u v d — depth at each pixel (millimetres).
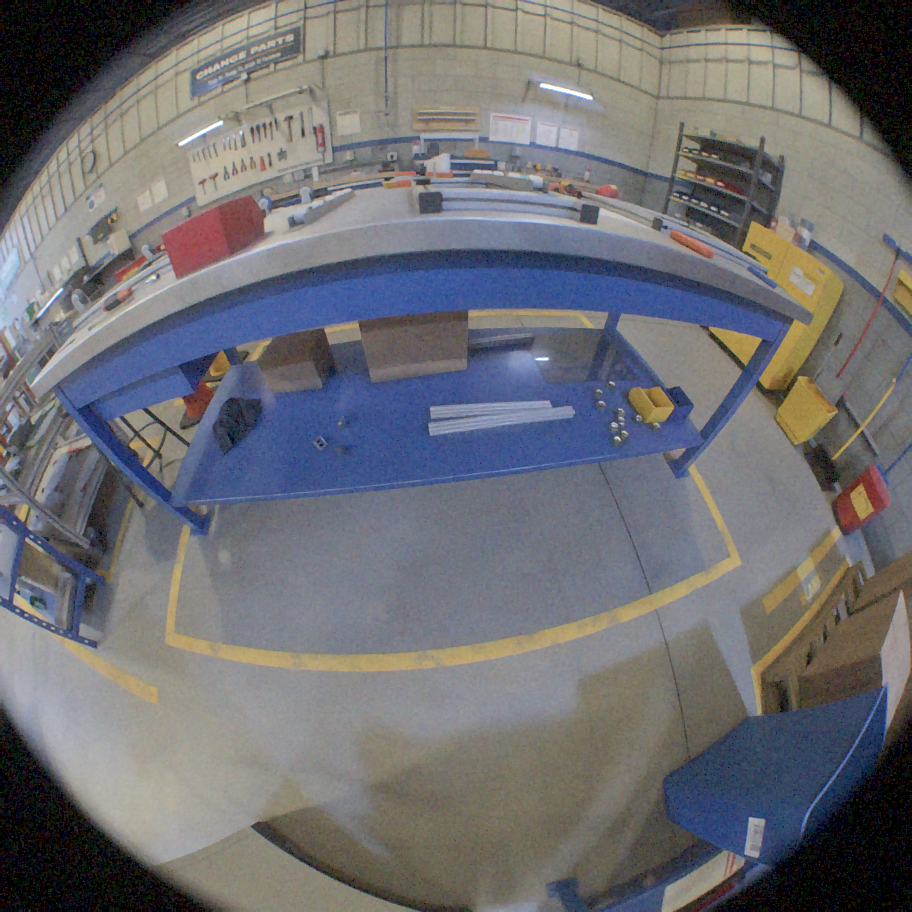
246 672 602
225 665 599
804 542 800
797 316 401
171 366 379
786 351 1184
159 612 645
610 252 331
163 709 417
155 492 649
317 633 716
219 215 219
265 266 281
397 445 865
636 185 2323
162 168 1127
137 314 249
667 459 1117
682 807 239
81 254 1134
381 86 1339
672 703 548
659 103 1292
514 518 966
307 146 1697
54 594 354
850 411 839
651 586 800
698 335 1903
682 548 872
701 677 579
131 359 331
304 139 1622
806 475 1045
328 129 1606
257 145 1488
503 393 1007
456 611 782
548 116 1729
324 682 628
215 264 255
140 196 1215
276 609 745
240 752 422
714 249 450
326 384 1036
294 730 517
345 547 891
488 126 1846
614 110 1550
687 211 1871
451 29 826
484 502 1002
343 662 671
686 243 369
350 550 886
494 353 1152
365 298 393
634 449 868
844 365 832
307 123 1484
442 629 749
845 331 770
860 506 632
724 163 998
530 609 784
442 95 1518
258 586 782
